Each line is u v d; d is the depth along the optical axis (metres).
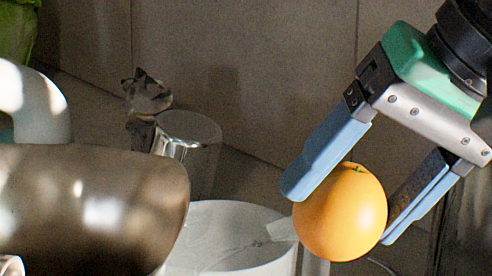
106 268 0.523
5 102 0.632
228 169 0.988
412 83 0.512
